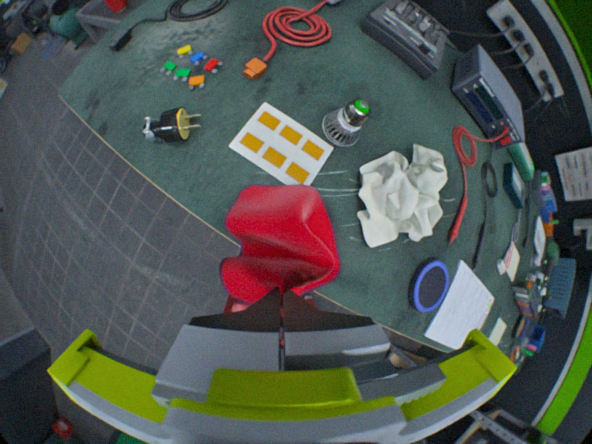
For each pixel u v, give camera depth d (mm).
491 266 295
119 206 917
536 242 341
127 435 446
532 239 361
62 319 736
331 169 234
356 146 242
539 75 166
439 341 254
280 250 182
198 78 205
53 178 789
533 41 119
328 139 235
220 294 1007
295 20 231
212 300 997
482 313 282
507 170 308
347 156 239
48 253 753
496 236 301
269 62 227
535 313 282
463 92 267
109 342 830
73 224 831
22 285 616
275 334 65
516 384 379
